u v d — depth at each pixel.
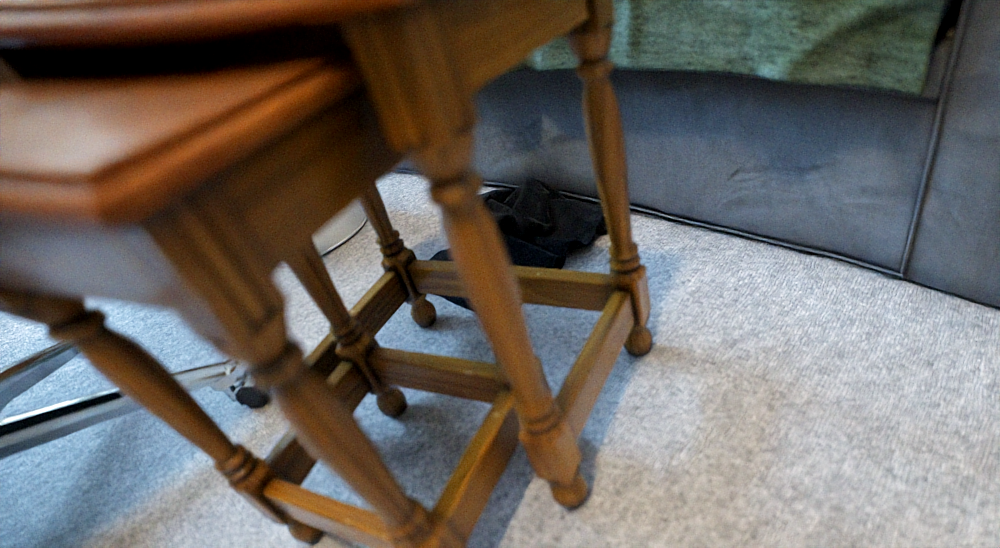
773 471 0.529
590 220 0.837
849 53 0.503
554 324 0.716
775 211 0.738
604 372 0.536
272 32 0.441
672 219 0.861
